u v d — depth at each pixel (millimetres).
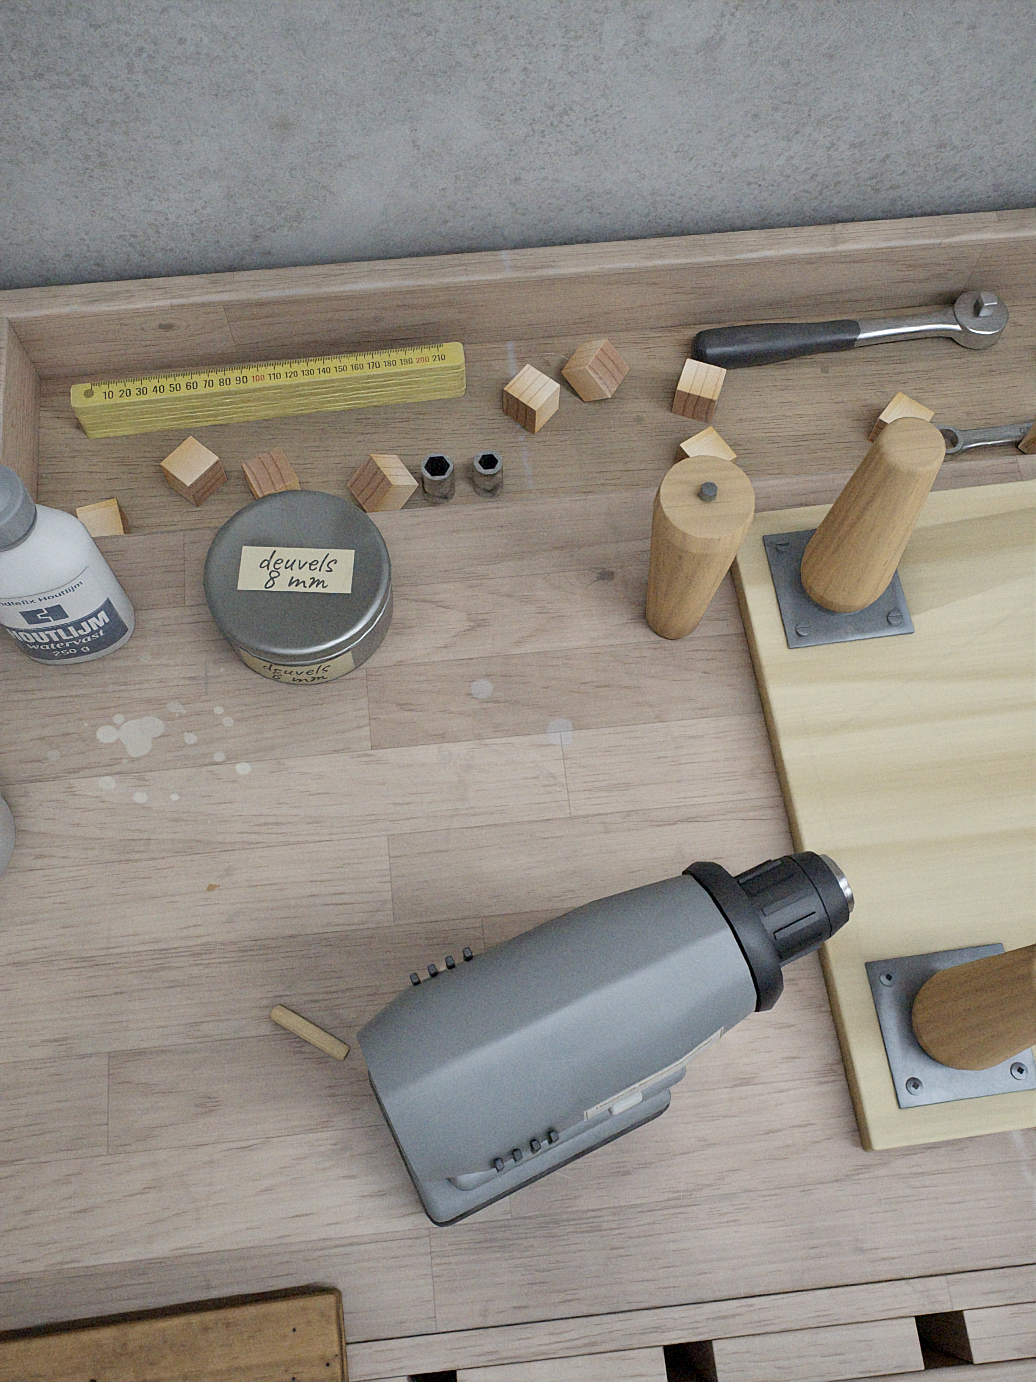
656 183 754
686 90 692
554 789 648
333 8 623
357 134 697
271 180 721
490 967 392
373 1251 569
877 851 619
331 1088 594
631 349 821
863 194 780
